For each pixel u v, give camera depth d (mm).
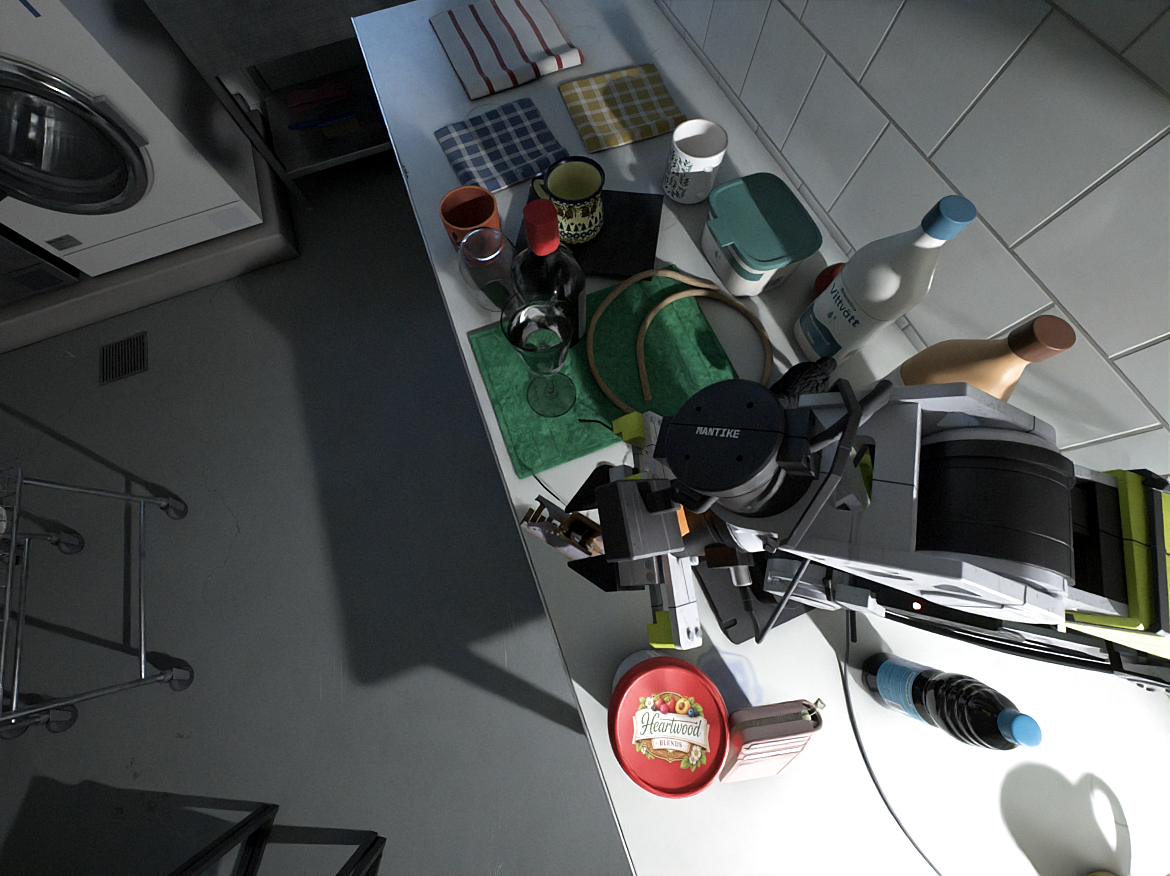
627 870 1124
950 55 451
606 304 636
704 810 444
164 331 1746
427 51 870
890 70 513
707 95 795
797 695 474
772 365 599
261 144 1612
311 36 1374
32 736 1278
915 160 523
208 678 1315
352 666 1311
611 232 669
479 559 1402
